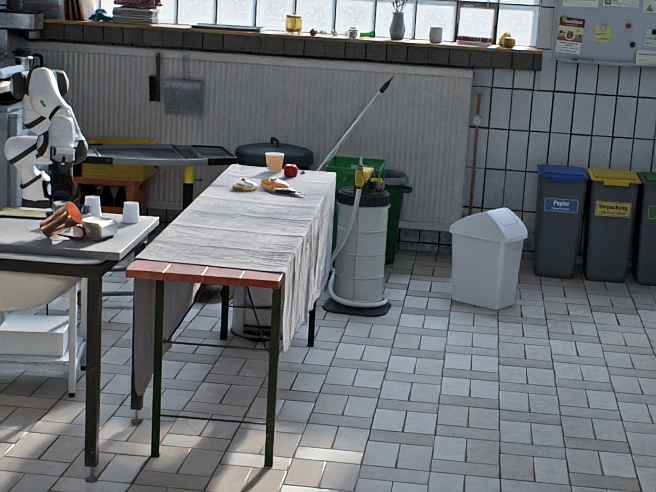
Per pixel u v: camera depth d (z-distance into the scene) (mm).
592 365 6150
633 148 8054
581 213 7710
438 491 4598
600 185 7646
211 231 4898
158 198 8359
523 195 8198
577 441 5156
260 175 6159
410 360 6068
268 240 4801
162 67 8179
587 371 6054
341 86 8067
